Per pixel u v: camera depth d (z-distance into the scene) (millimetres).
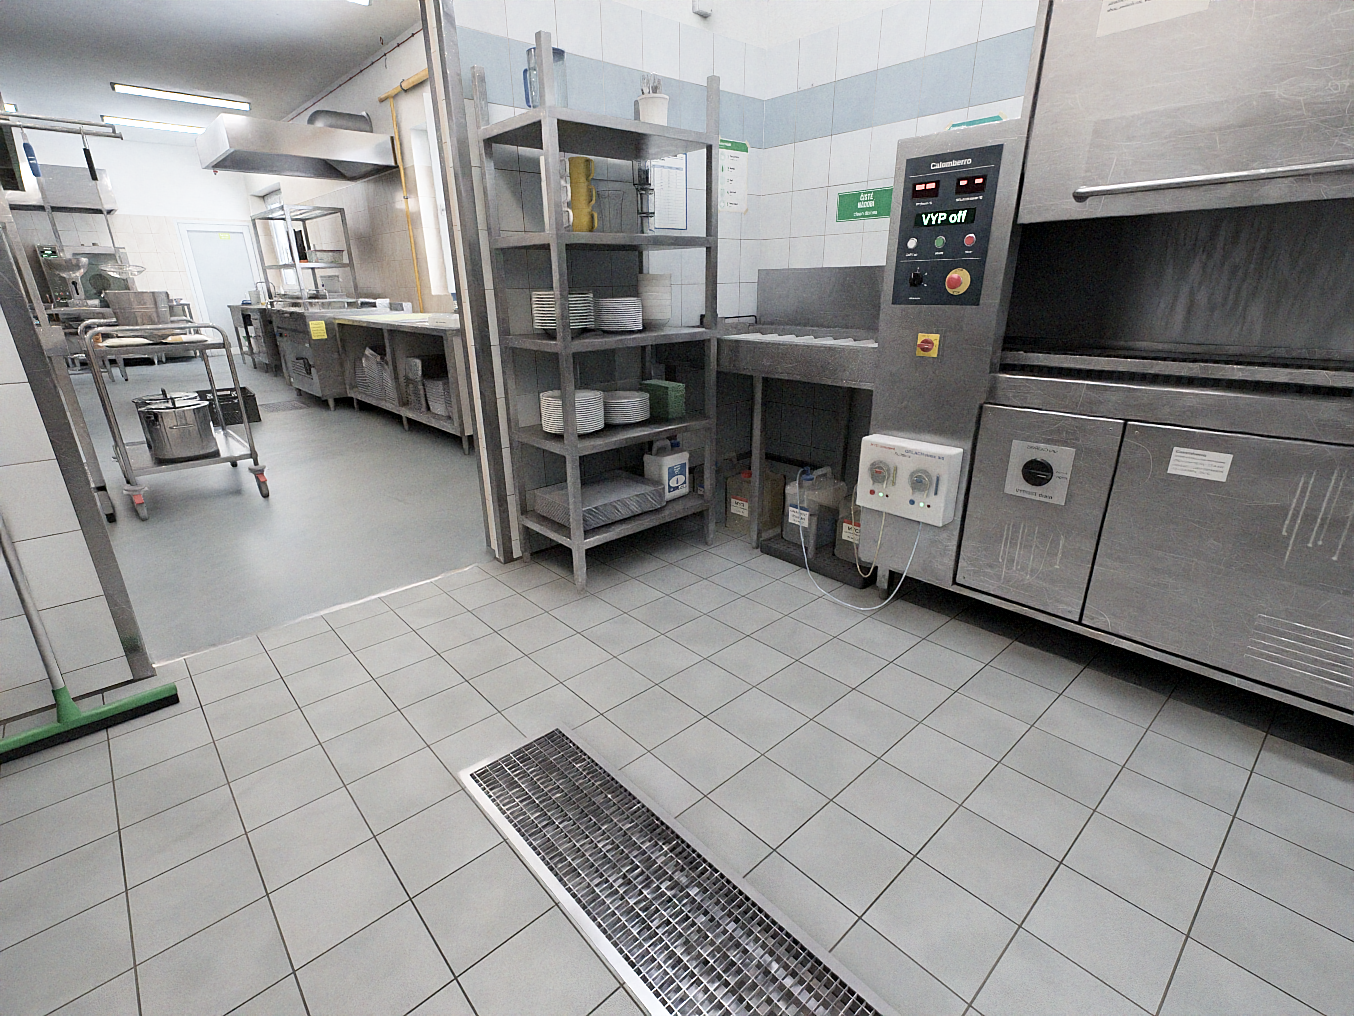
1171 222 2022
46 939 1218
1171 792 1503
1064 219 1631
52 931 1233
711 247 2476
